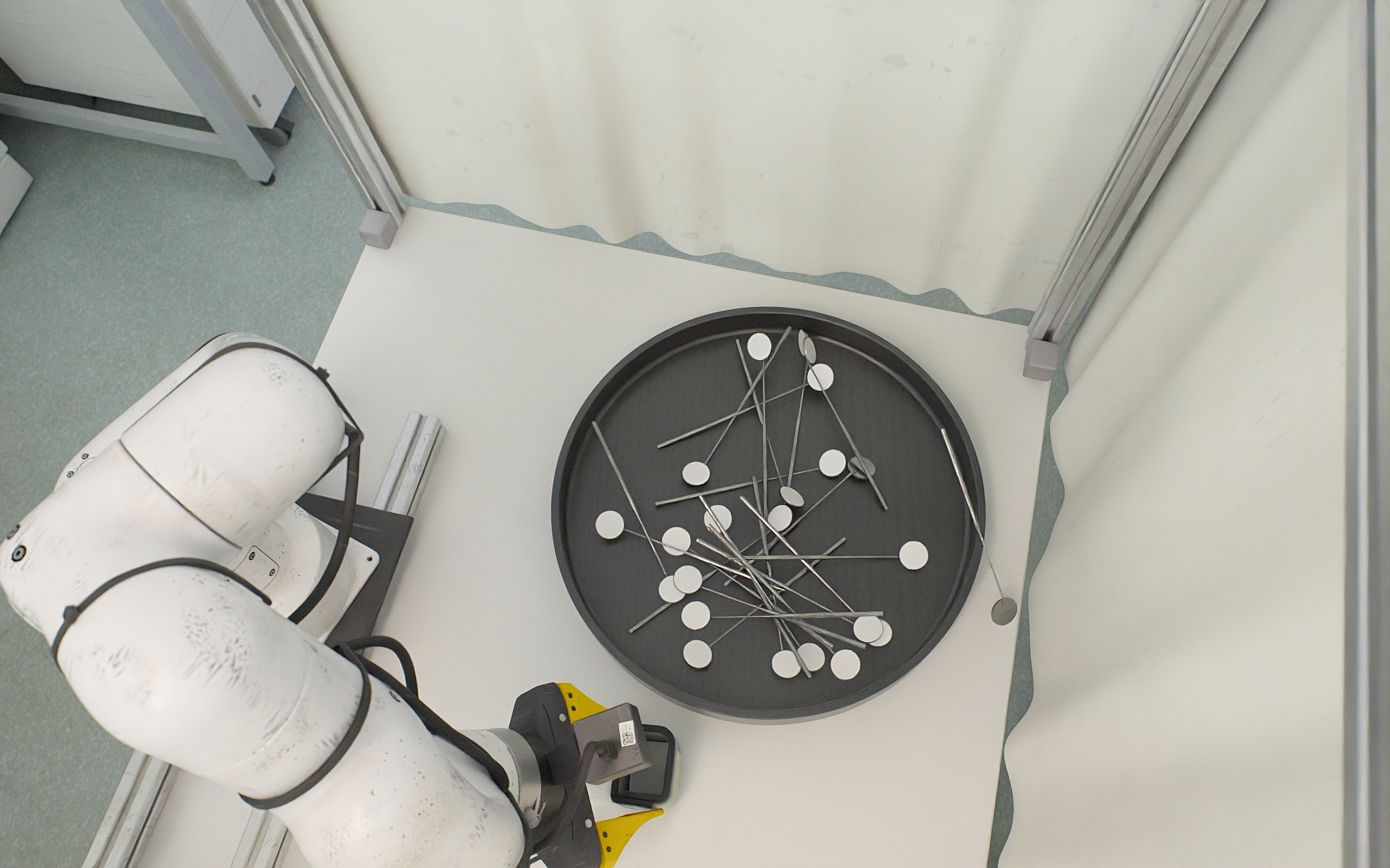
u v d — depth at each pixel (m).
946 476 0.944
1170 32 0.673
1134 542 0.650
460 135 0.984
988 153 0.832
